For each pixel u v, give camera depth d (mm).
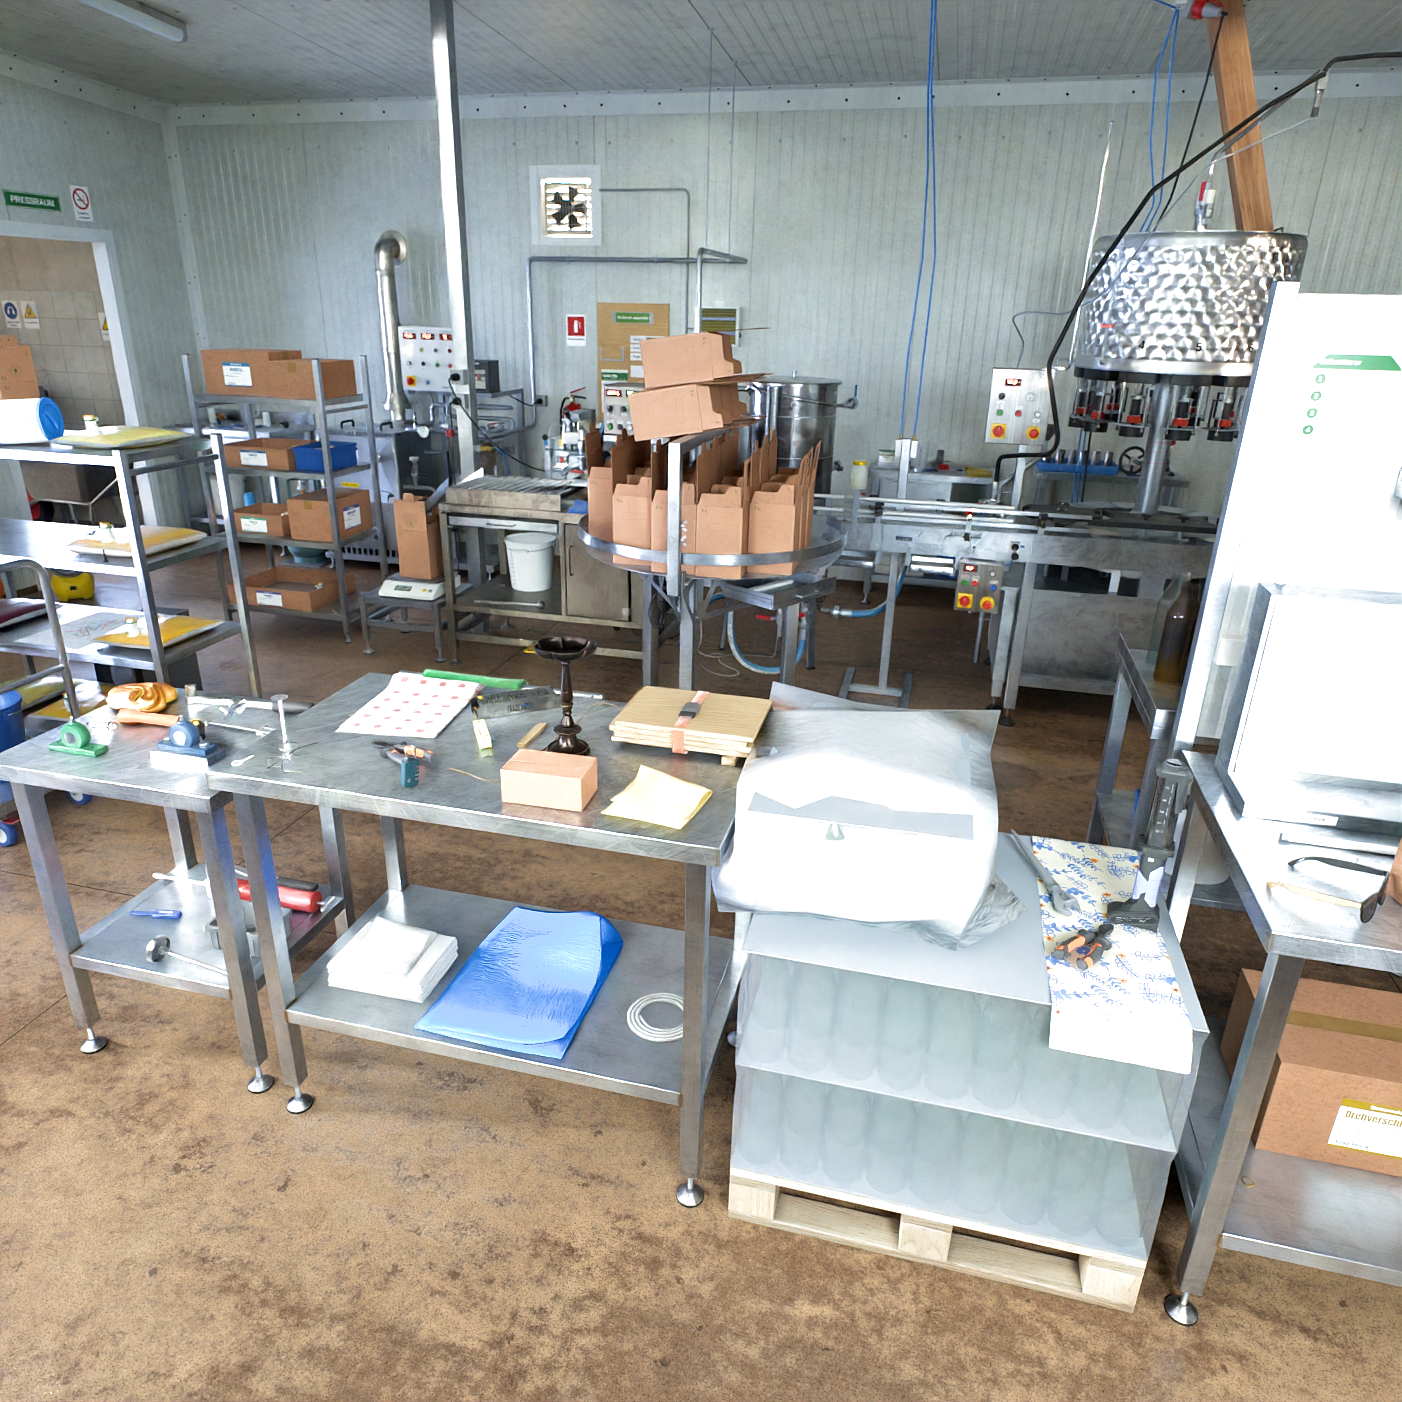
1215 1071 2152
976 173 5727
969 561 4294
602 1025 2162
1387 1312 1891
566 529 4728
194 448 3604
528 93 6099
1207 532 4068
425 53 5362
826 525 4322
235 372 5148
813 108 5816
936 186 5802
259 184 6836
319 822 3576
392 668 5089
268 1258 1949
